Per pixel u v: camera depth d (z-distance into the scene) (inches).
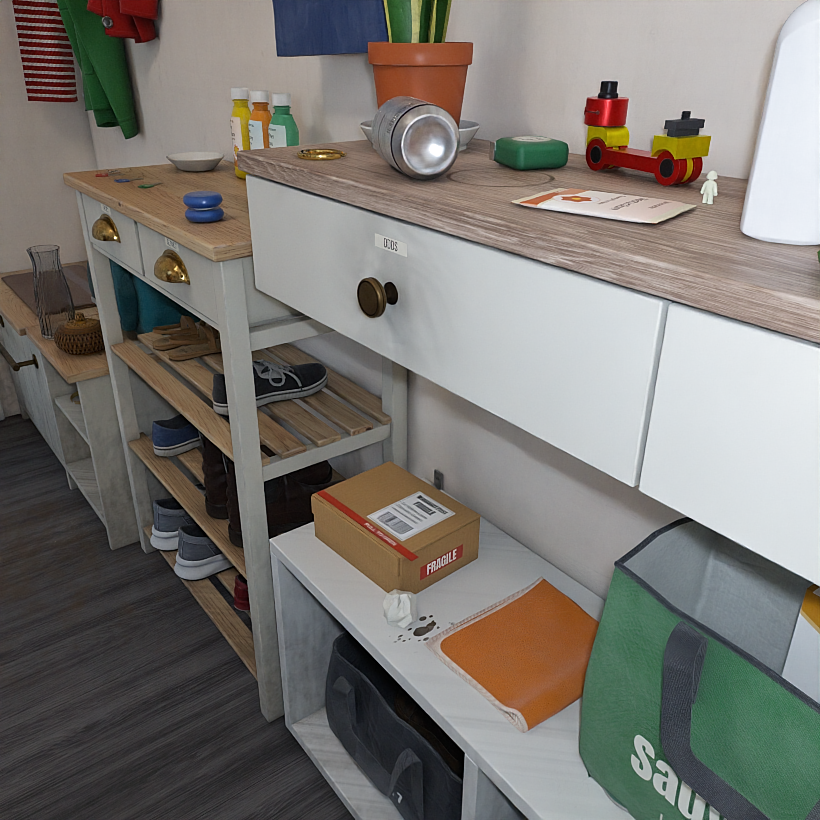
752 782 23.30
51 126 87.20
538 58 34.71
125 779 49.68
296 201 31.78
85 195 55.49
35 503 78.22
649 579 28.98
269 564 48.30
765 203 19.62
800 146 18.73
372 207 27.23
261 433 48.25
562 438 22.79
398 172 29.67
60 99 81.74
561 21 33.21
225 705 54.99
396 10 32.82
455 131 27.13
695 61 28.90
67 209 91.24
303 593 47.33
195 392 70.46
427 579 40.99
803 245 19.68
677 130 26.34
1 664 58.58
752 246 19.60
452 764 47.51
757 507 18.14
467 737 32.61
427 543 39.94
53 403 76.08
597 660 27.96
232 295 40.07
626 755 27.73
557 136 35.00
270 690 52.45
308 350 60.46
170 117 70.04
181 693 55.98
